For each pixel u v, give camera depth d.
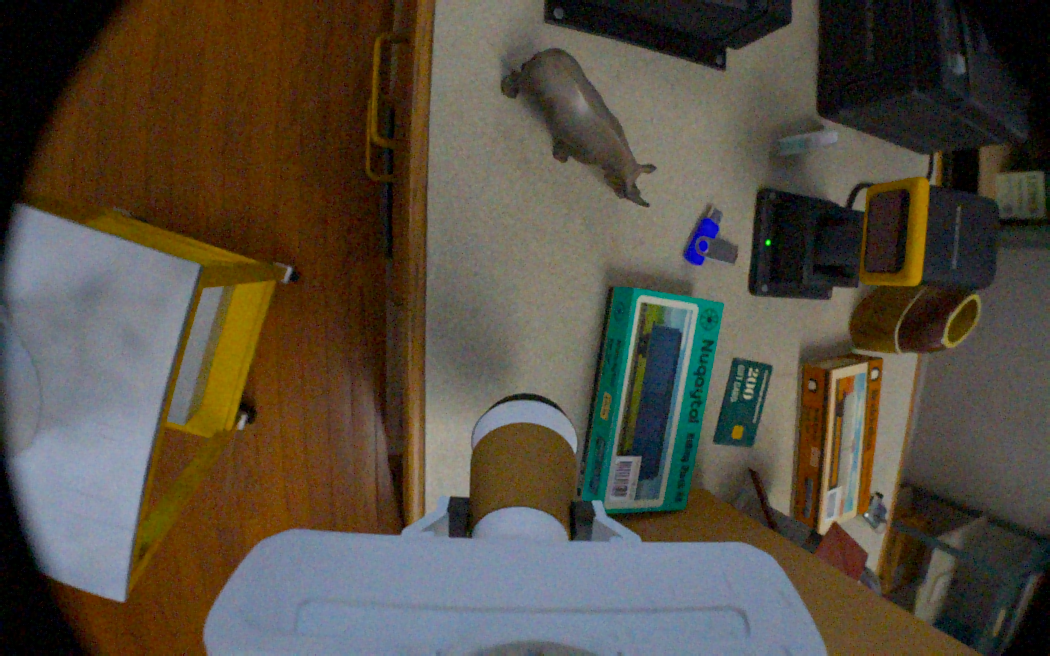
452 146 0.326
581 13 0.339
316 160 1.087
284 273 0.988
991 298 1.700
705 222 0.402
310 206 1.099
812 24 0.426
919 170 0.517
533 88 0.296
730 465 0.468
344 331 1.172
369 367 1.207
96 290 0.394
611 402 0.366
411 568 0.162
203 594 1.131
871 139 0.478
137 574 0.474
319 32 1.039
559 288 0.372
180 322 0.427
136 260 0.404
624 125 0.370
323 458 1.199
